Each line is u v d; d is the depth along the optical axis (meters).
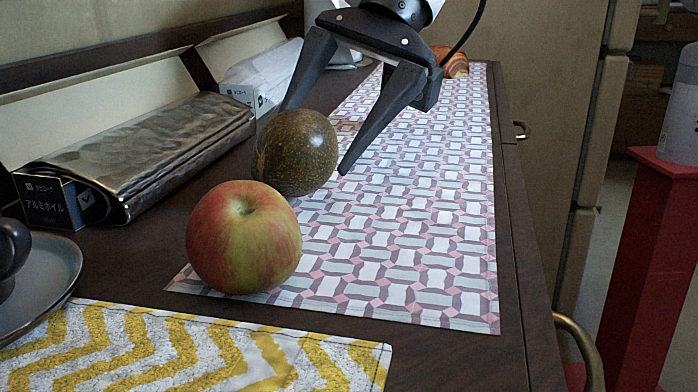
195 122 0.540
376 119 0.440
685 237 0.954
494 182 0.488
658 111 2.680
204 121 0.550
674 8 2.464
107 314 0.305
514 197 0.461
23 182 0.400
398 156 0.553
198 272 0.311
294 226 0.315
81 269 0.321
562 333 1.537
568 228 1.333
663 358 1.084
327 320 0.303
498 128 0.646
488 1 1.139
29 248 0.280
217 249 0.296
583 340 0.379
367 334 0.291
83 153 0.425
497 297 0.320
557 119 1.212
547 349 0.280
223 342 0.281
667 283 0.997
